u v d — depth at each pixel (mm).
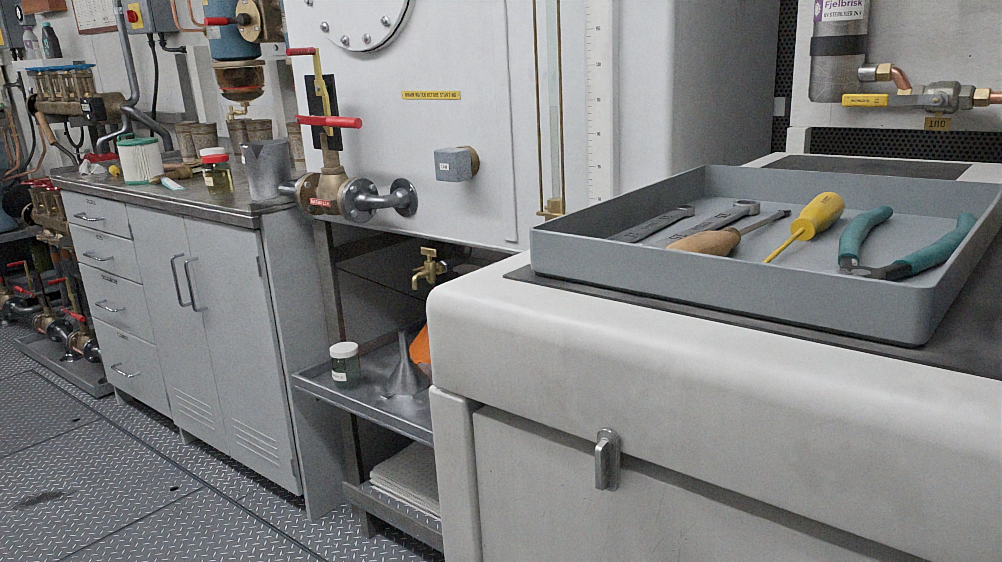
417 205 1462
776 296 415
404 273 2054
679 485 436
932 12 894
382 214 1543
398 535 1869
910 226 592
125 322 2352
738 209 646
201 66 2613
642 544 464
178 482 2158
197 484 2143
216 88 2659
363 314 1961
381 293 1999
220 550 1850
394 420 1507
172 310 2093
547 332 463
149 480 2177
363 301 1953
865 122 975
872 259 515
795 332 406
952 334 393
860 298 385
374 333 2003
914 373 356
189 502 2058
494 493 546
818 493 372
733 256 539
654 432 429
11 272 4188
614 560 484
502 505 543
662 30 1032
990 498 320
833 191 663
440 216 1430
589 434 462
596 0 1062
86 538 1926
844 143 1342
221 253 1811
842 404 353
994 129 886
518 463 519
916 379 350
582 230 576
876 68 902
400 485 1816
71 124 2873
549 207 1165
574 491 490
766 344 398
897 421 338
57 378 2927
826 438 361
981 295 445
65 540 1923
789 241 540
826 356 379
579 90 1147
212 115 2674
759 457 388
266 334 1778
